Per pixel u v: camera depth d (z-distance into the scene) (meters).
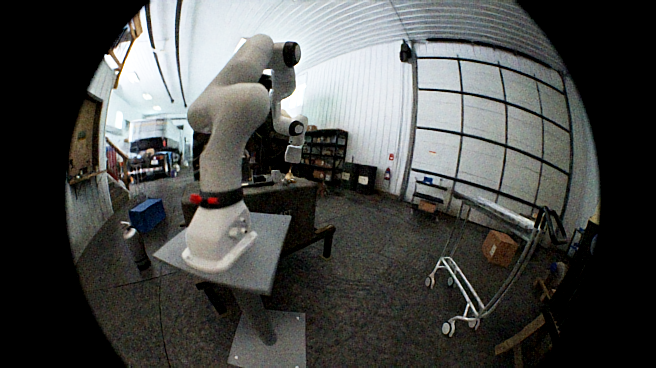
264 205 0.744
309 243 1.159
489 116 1.963
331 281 1.149
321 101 5.495
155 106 4.829
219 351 0.361
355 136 4.795
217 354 0.336
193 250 0.208
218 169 0.250
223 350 0.379
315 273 1.223
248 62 0.222
